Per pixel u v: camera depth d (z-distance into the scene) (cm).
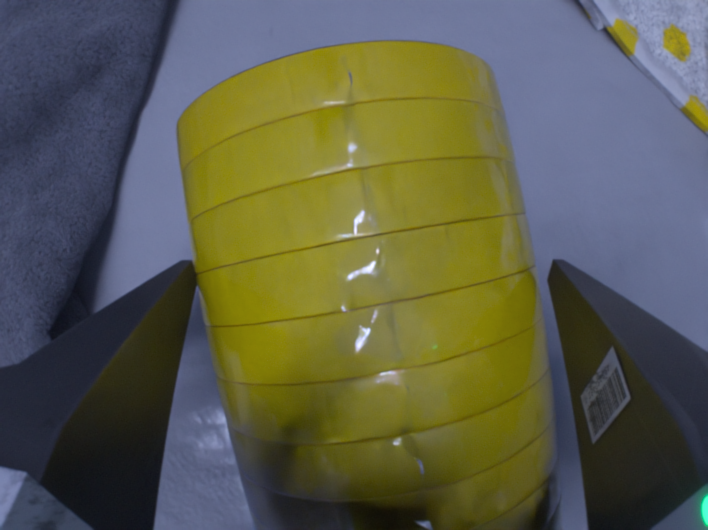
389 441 7.7
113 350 6.7
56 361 6.3
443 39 15.9
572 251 15.9
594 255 15.9
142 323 7.6
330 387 7.8
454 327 7.9
